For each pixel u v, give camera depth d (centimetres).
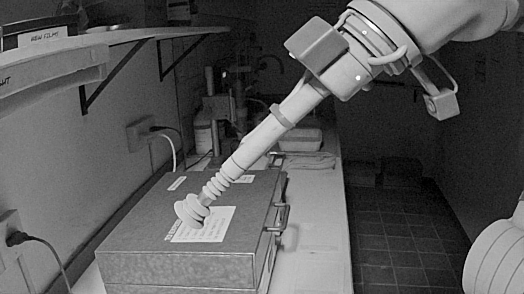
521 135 173.6
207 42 181.8
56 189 84.7
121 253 72.9
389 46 24.1
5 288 69.6
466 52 233.1
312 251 100.0
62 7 59.4
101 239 105.8
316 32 24.4
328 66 26.4
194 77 169.7
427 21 22.0
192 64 164.8
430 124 345.1
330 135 189.8
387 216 320.1
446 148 320.7
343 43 24.6
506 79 177.7
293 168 150.0
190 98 168.0
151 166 137.9
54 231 85.8
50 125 78.1
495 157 214.8
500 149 205.4
